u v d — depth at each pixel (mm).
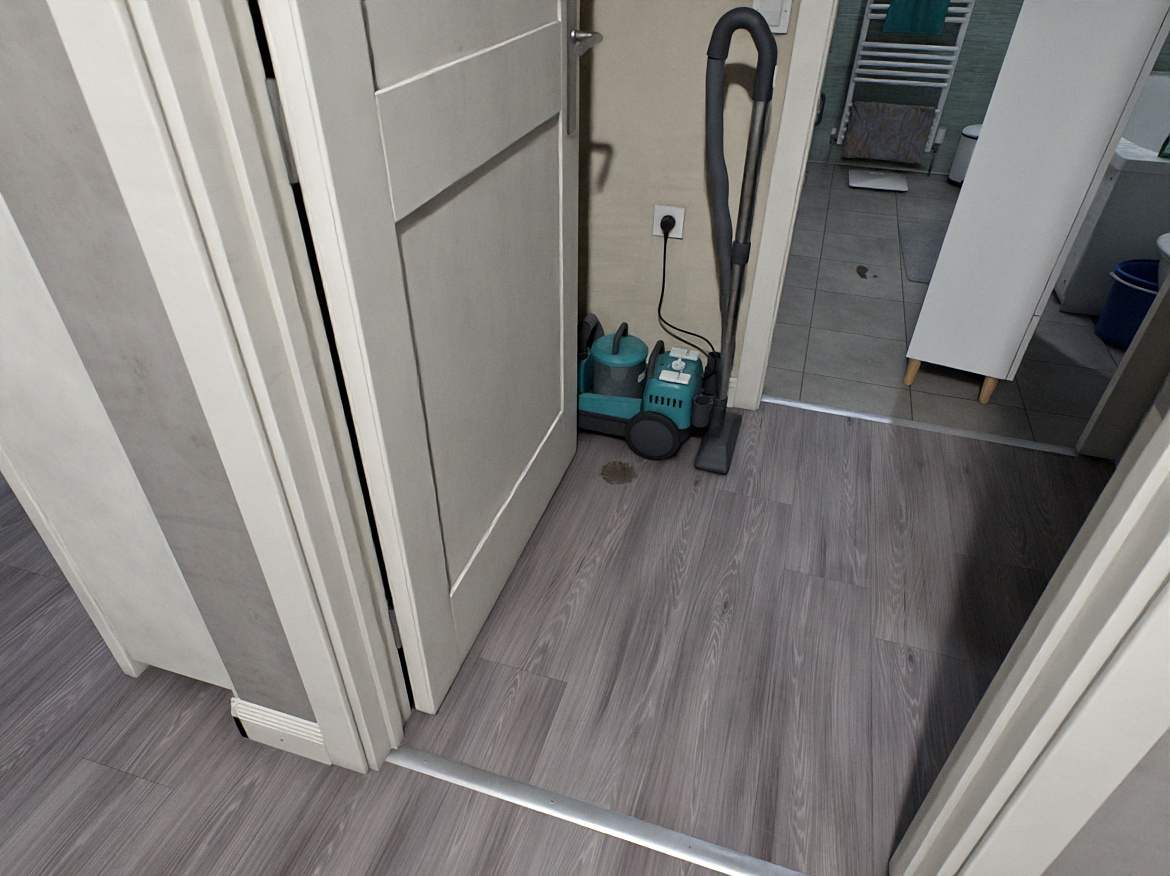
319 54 723
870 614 1600
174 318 771
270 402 823
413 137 915
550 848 1198
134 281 775
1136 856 824
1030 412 2246
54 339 927
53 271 803
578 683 1446
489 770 1301
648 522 1820
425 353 1071
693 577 1676
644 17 1716
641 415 1940
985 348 2175
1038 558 1748
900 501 1903
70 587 1623
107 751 1321
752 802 1265
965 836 897
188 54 637
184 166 671
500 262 1276
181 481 962
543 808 1247
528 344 1498
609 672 1467
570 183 1535
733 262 1745
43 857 1181
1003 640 1553
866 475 1986
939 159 4138
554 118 1395
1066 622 725
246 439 851
